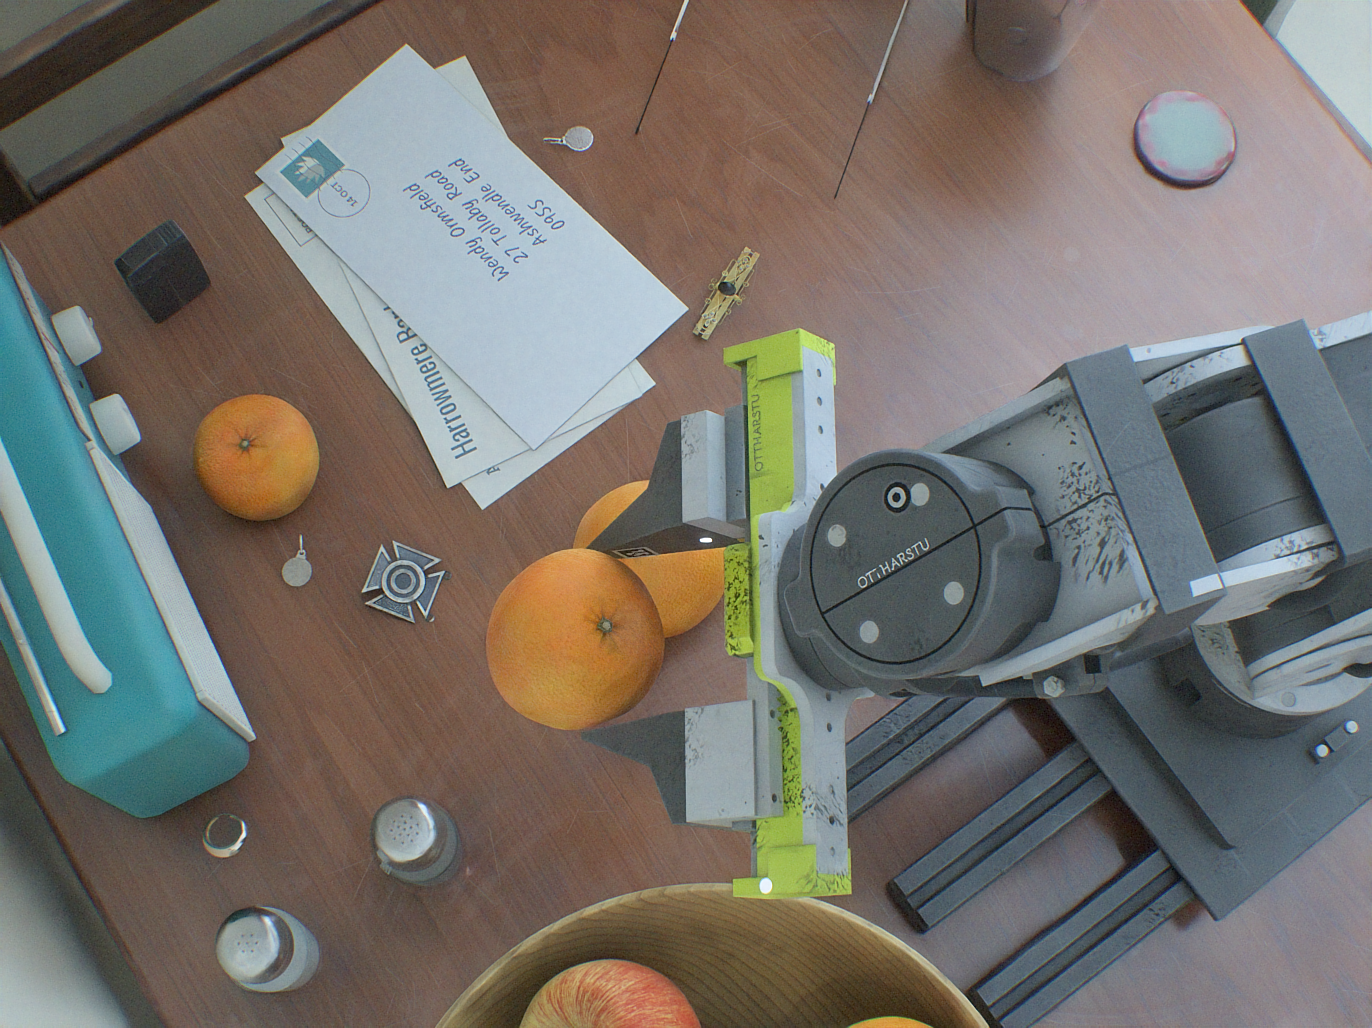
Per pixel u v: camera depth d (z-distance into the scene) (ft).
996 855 3.003
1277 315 3.341
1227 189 3.405
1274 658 2.556
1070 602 1.771
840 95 3.458
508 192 3.401
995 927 3.072
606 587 2.242
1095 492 1.759
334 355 3.337
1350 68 6.217
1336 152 3.423
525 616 2.206
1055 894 3.084
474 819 3.126
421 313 3.343
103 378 3.331
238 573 3.237
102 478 2.856
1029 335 3.334
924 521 1.721
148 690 2.718
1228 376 1.786
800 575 1.800
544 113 3.454
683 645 3.198
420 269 3.365
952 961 3.059
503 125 3.449
